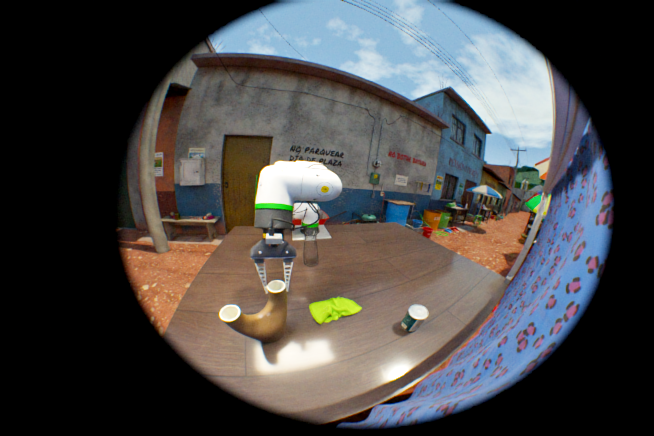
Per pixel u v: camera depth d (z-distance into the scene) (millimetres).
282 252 326
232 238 768
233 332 233
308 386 150
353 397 136
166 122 904
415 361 245
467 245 3102
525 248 552
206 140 1479
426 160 3897
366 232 1281
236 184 2038
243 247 709
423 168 3924
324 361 235
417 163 3755
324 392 141
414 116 3251
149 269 610
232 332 231
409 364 237
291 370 184
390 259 866
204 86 1049
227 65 1066
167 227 1232
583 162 71
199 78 912
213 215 1884
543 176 1793
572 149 81
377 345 308
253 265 584
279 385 131
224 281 419
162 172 1142
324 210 2939
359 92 2437
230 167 1900
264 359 191
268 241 261
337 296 515
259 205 300
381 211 3495
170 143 1095
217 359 126
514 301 206
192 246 1420
